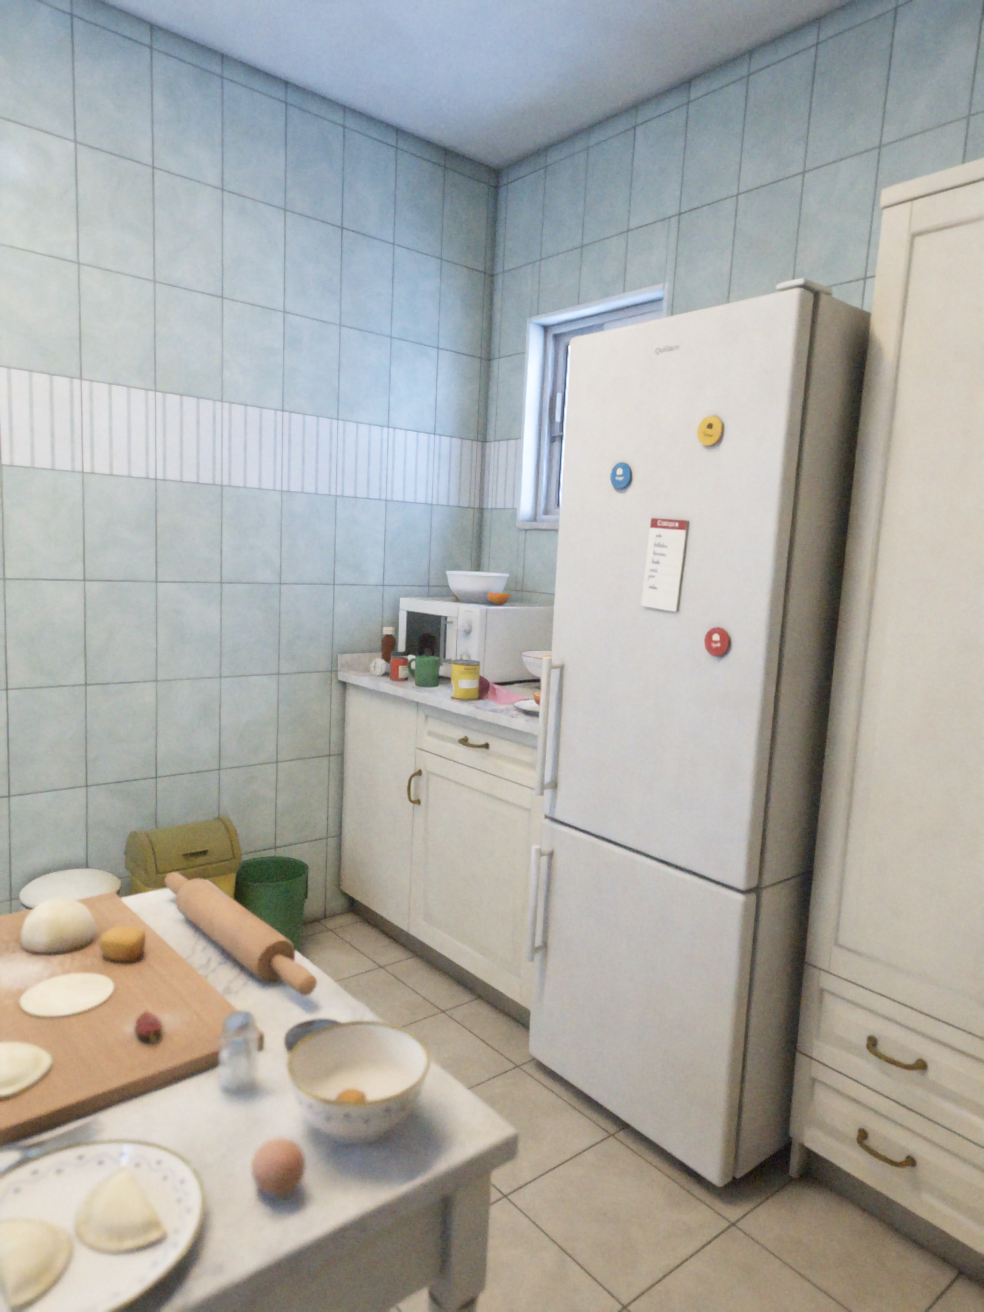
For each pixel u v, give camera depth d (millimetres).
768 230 2382
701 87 2528
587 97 2678
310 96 2726
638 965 1985
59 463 2410
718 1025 1823
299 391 2826
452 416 3219
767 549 1683
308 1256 728
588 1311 1586
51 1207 744
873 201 2164
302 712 2985
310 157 2750
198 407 2628
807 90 2283
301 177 2740
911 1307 1637
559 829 2164
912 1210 1732
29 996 1044
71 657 2494
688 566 1826
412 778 2727
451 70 2566
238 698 2830
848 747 1782
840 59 2214
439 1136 861
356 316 2920
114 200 2415
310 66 2586
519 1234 1751
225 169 2591
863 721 1763
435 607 2966
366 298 2935
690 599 1826
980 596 1580
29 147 2276
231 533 2743
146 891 2479
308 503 2897
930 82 2053
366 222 2899
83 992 1058
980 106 1975
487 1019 2532
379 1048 928
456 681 2564
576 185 2914
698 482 1798
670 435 1847
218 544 2721
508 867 2438
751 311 1688
